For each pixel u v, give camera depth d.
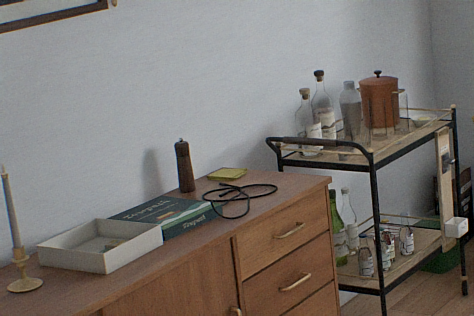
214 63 3.795
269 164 4.125
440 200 4.302
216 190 3.580
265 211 3.331
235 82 3.905
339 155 3.950
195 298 3.104
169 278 3.000
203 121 3.770
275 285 3.428
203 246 3.085
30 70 3.096
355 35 4.575
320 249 3.635
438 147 4.236
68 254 2.972
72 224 3.284
